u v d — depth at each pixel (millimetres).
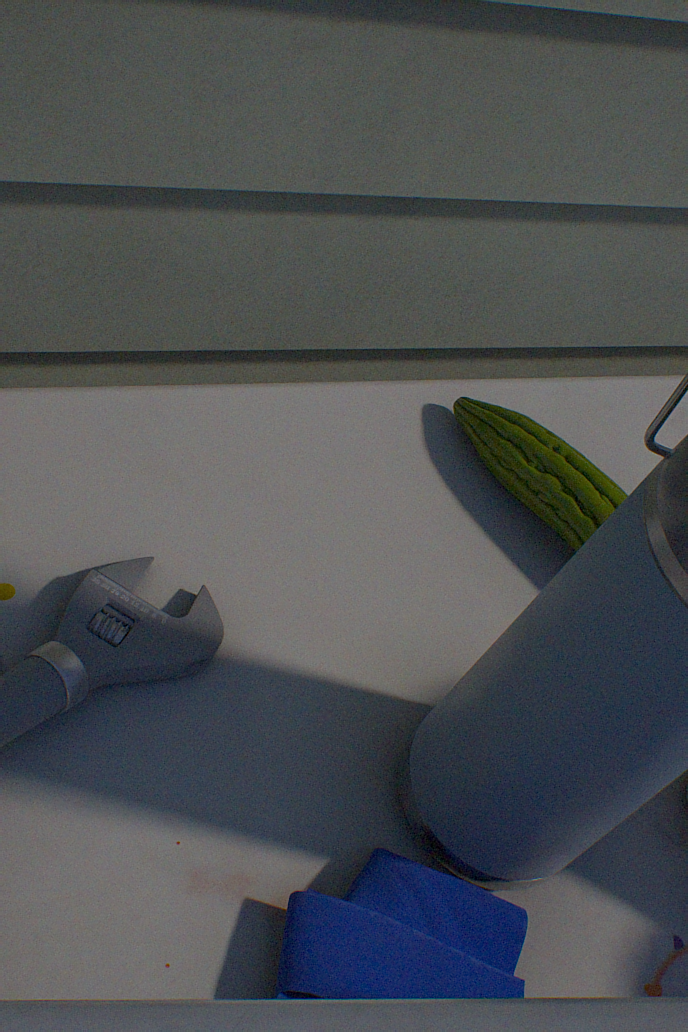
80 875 591
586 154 770
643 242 859
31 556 654
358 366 884
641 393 839
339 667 680
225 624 671
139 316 776
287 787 641
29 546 656
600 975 648
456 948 611
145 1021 51
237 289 784
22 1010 52
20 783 601
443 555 733
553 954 646
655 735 536
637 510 511
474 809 607
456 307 850
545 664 552
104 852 599
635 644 514
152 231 735
